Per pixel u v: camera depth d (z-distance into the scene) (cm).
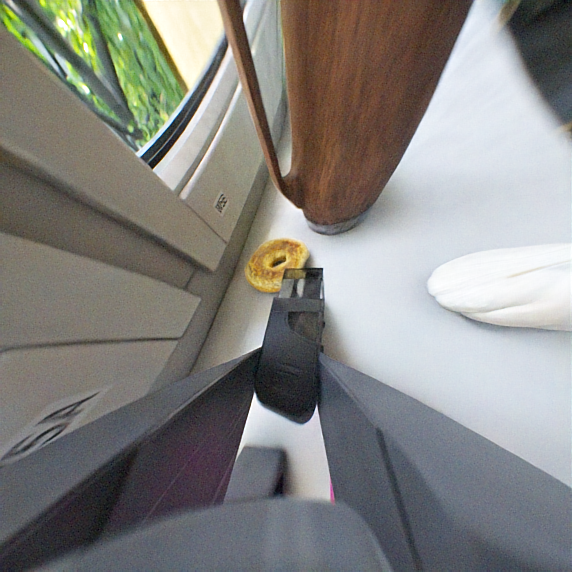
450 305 10.8
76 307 9.6
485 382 10.4
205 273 18.6
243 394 6.2
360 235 18.5
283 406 6.1
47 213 10.4
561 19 141.8
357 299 14.8
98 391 10.6
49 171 9.5
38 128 9.5
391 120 11.1
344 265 17.2
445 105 23.6
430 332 12.0
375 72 9.7
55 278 9.2
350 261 17.2
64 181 9.8
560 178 14.9
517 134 18.0
